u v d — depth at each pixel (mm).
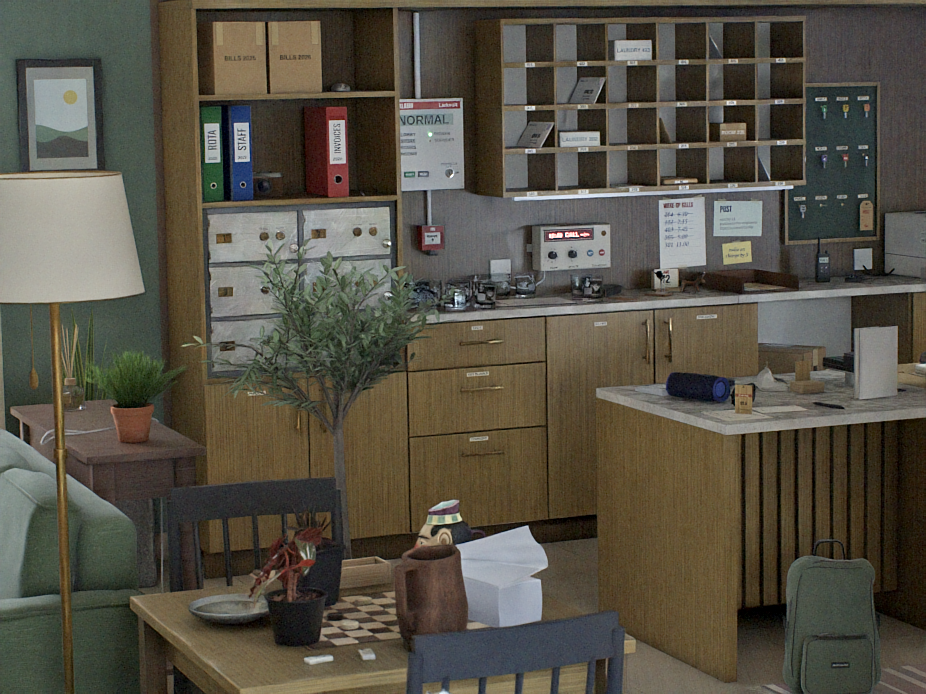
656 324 8563
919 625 7171
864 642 6300
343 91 8133
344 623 4291
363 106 8389
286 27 7916
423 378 8219
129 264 4717
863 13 9265
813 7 9172
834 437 7113
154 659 4557
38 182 4603
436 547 4161
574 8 8648
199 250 7864
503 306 8400
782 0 8624
